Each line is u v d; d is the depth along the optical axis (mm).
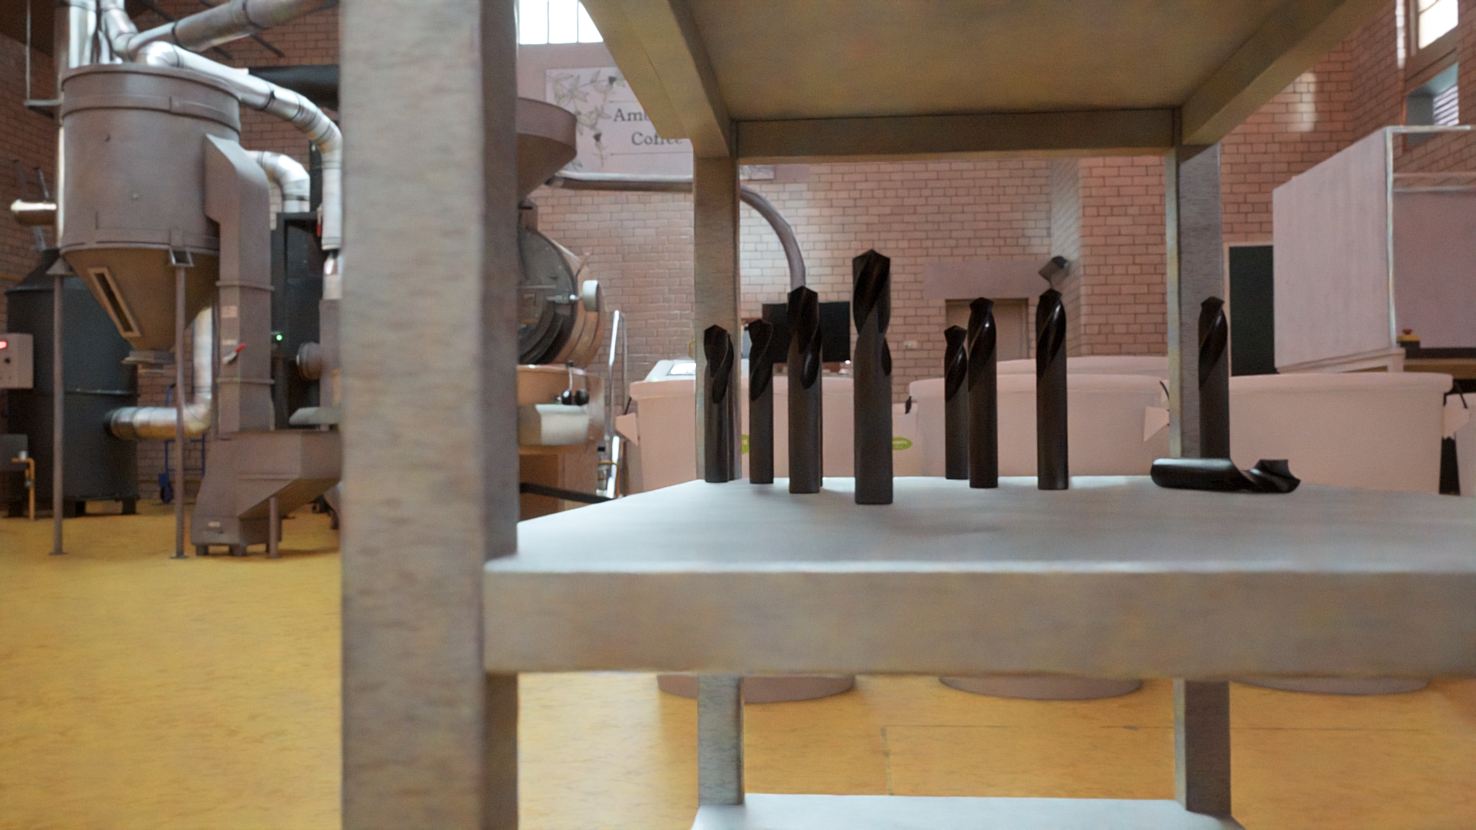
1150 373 3464
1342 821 1710
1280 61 858
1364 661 311
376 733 329
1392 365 5034
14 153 12830
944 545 372
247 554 6229
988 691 2580
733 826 1056
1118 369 3442
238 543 6085
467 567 328
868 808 1105
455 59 331
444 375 329
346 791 329
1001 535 411
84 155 6077
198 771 2026
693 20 853
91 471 9779
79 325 9750
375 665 329
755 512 565
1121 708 2449
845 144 1128
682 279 13018
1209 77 1014
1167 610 315
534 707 2504
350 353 331
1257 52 897
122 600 4353
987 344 850
